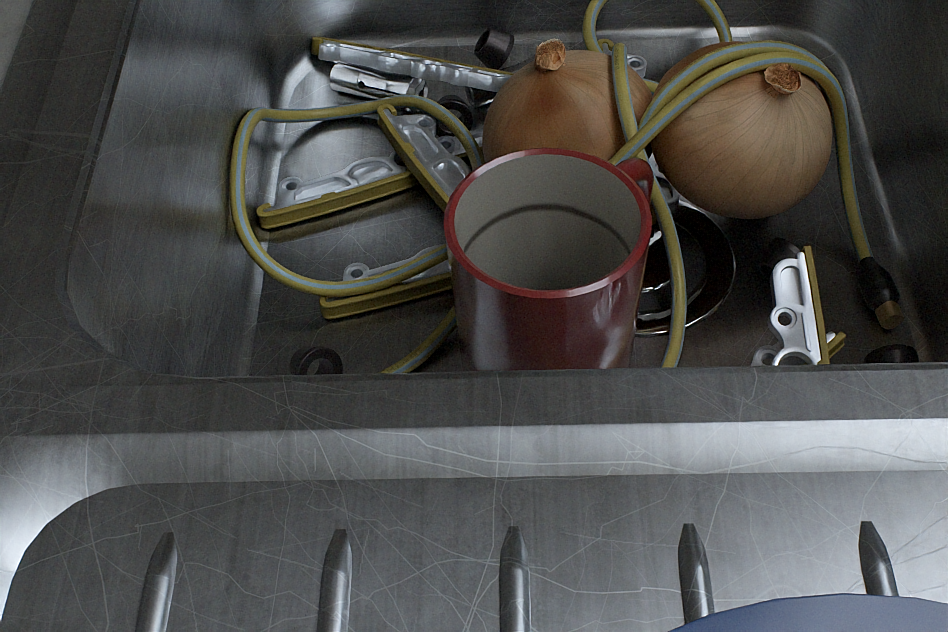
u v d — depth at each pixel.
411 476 0.331
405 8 0.679
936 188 0.542
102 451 0.334
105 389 0.346
